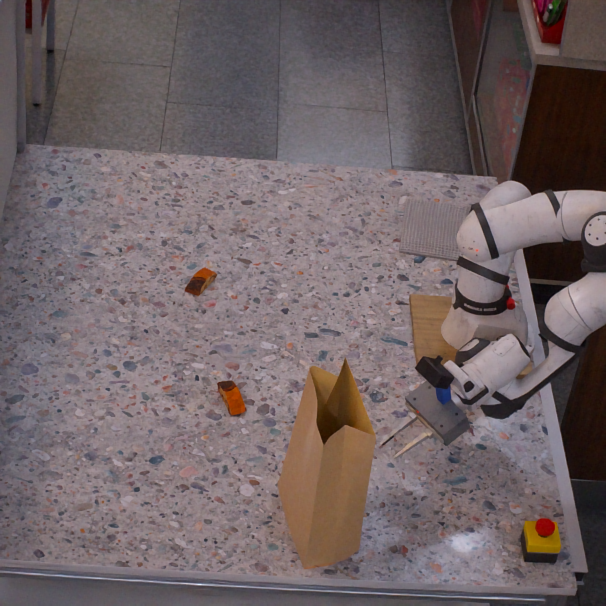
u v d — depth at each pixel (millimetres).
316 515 2952
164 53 5930
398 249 3895
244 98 5730
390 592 3084
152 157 4106
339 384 3046
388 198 4064
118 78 5757
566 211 3262
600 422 4028
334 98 5792
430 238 3924
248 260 3800
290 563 3052
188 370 3467
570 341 3205
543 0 4489
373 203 4040
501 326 3550
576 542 3172
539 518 3213
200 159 4120
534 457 3355
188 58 5918
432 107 5812
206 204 3964
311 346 3572
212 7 6252
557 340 3205
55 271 3693
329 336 3606
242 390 3433
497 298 3516
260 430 3340
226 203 3976
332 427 3123
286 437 3331
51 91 5644
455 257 3882
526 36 4526
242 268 3773
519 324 3570
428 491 3245
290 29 6171
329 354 3556
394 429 3205
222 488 3194
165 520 3109
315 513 2948
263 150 5472
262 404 3404
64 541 3037
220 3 6285
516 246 3353
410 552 3106
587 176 4615
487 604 3643
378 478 3261
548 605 3115
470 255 3355
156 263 3755
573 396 3971
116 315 3589
